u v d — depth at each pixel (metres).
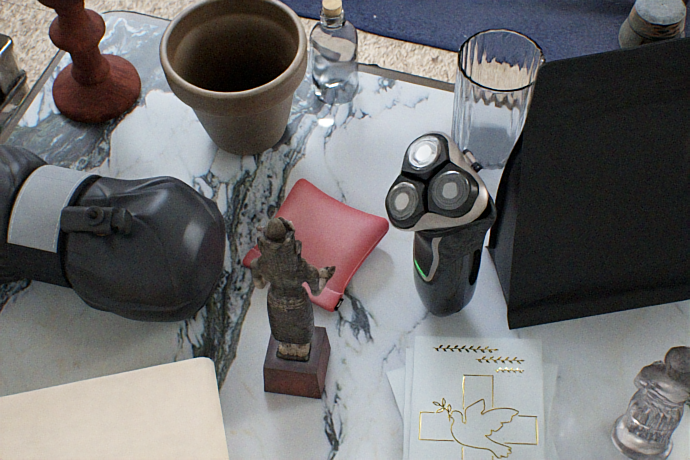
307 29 1.964
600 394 0.701
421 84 0.876
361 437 0.687
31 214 0.697
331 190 0.809
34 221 0.696
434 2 1.990
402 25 1.955
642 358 0.716
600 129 0.618
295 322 0.644
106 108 0.853
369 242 0.751
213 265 0.714
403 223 0.614
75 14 0.792
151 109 0.864
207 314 0.746
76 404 0.644
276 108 0.777
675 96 0.614
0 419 0.639
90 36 0.807
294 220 0.761
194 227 0.698
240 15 0.812
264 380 0.695
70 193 0.702
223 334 0.736
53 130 0.853
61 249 0.700
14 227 0.698
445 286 0.681
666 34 0.662
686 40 0.565
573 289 0.719
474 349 0.714
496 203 0.712
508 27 1.945
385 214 0.794
